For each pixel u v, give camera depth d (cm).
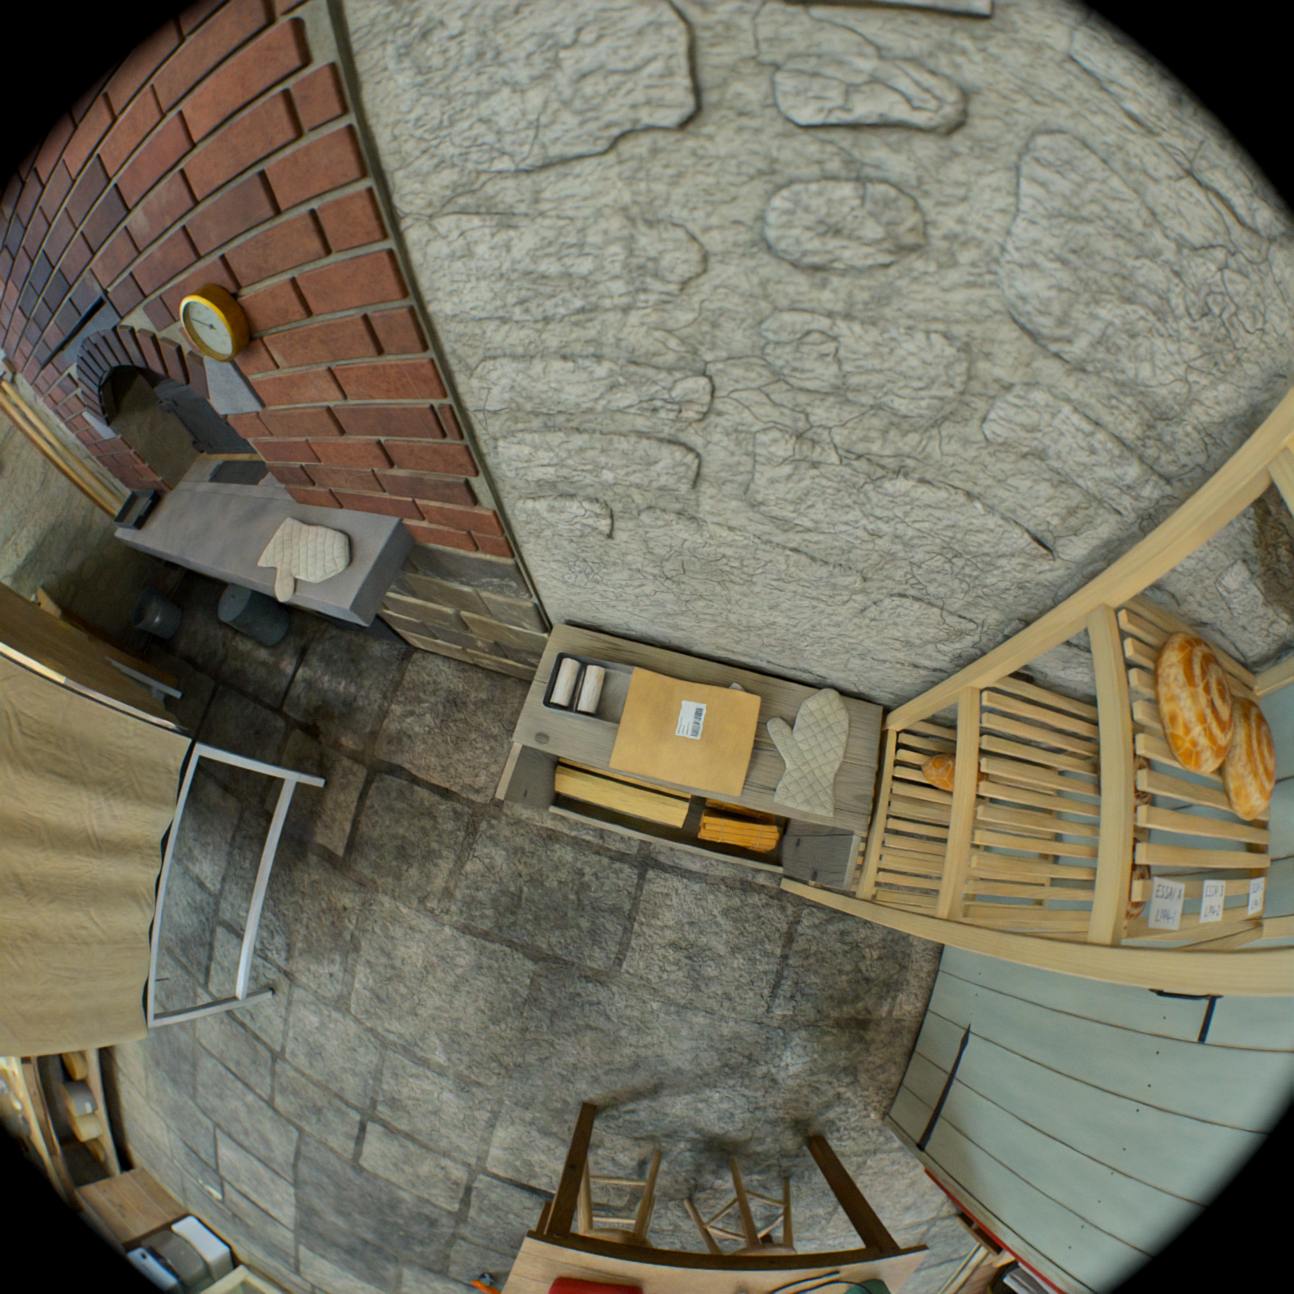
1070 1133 31.8
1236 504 16.3
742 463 50.5
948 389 31.3
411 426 54.7
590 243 29.0
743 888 138.2
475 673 169.4
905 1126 85.0
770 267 28.1
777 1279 31.9
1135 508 29.5
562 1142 100.4
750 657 98.2
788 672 98.5
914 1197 74.8
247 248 26.0
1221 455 17.6
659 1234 79.5
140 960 56.7
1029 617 54.7
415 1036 115.8
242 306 33.9
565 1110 106.6
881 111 12.4
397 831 145.9
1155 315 13.3
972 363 28.5
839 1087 105.7
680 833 139.9
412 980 124.6
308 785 151.7
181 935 119.8
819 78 11.6
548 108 17.1
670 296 32.9
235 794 149.1
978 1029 85.0
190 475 95.6
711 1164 95.4
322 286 32.8
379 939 130.1
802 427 42.8
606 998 124.4
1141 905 40.6
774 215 22.9
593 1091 110.0
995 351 26.3
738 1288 31.4
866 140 15.4
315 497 79.5
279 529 79.9
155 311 31.2
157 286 26.8
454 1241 71.9
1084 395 24.6
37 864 32.7
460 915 135.0
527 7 8.2
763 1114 103.8
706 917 134.6
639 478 56.8
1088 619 39.9
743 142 18.6
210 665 173.6
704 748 88.7
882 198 18.6
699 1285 32.8
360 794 151.3
